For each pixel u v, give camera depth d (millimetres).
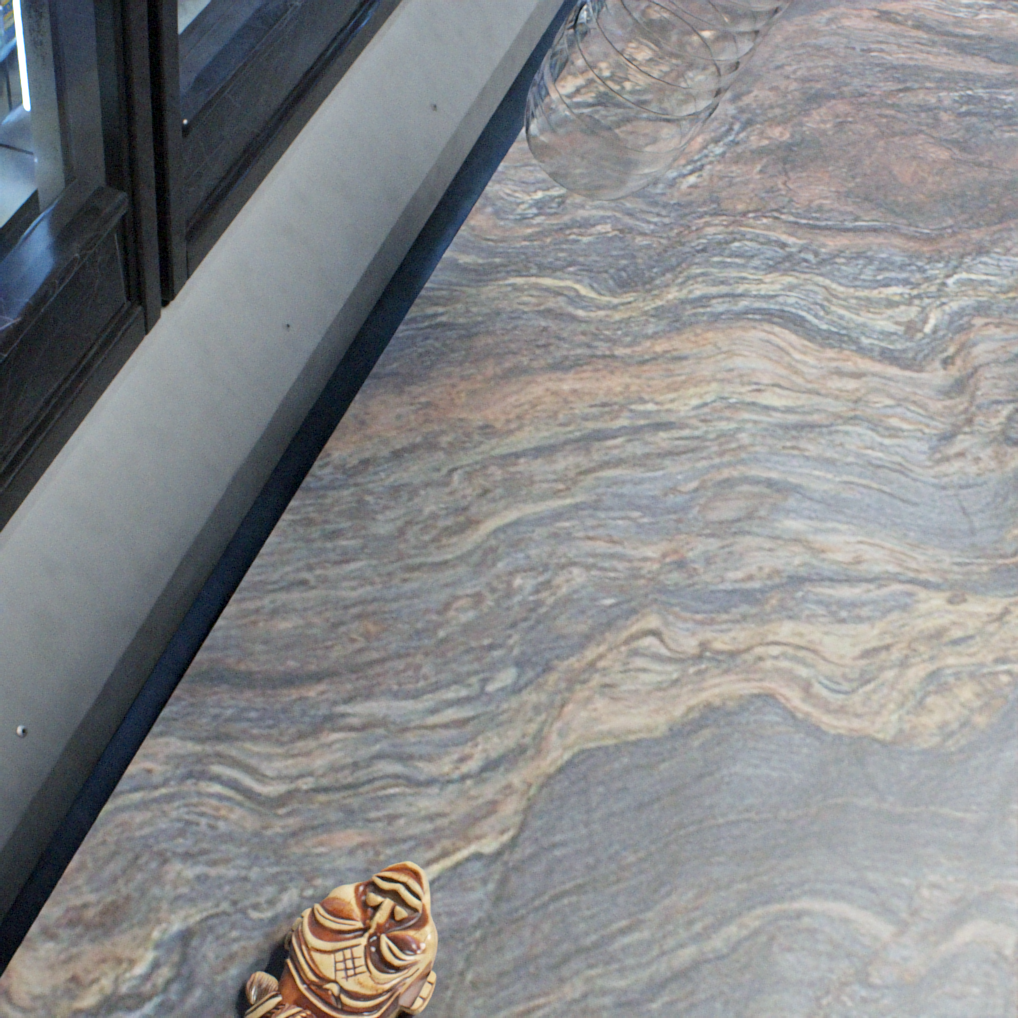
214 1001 474
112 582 1137
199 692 547
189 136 1193
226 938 488
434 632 575
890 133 820
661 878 519
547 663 572
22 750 1046
